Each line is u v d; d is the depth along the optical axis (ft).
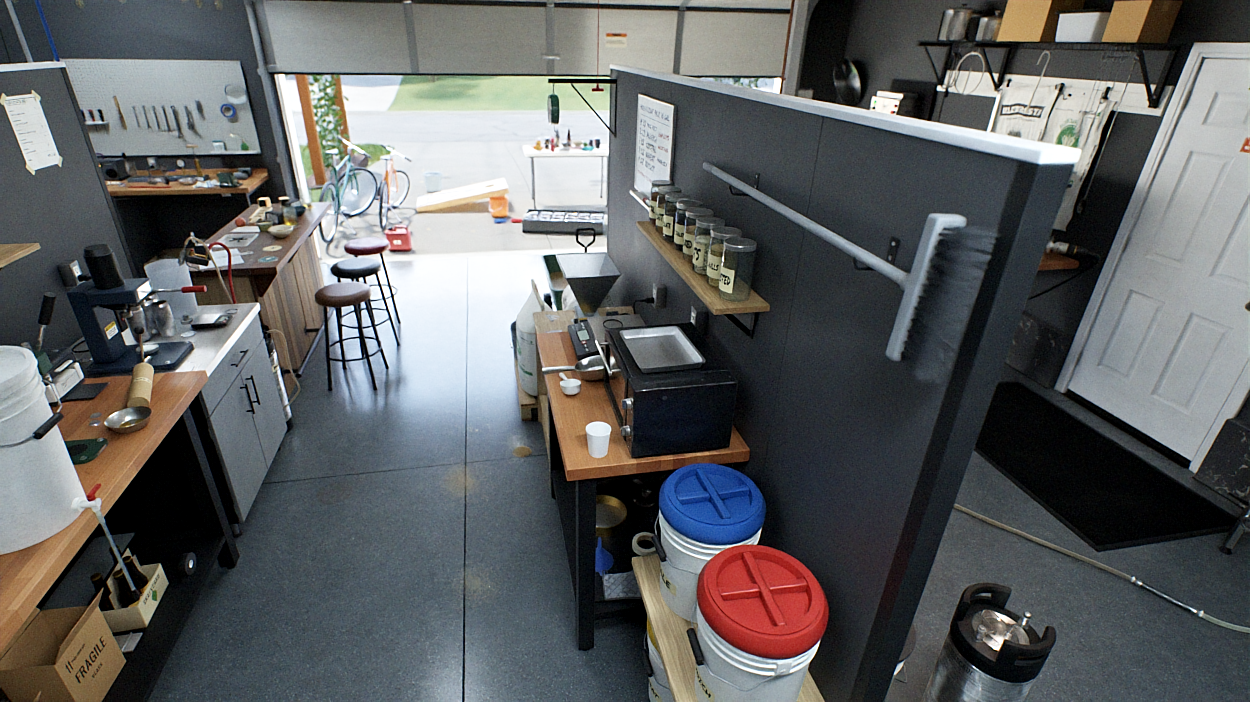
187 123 17.579
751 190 5.730
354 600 8.216
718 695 4.896
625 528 8.596
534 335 11.477
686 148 7.816
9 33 16.082
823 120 4.687
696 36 19.076
